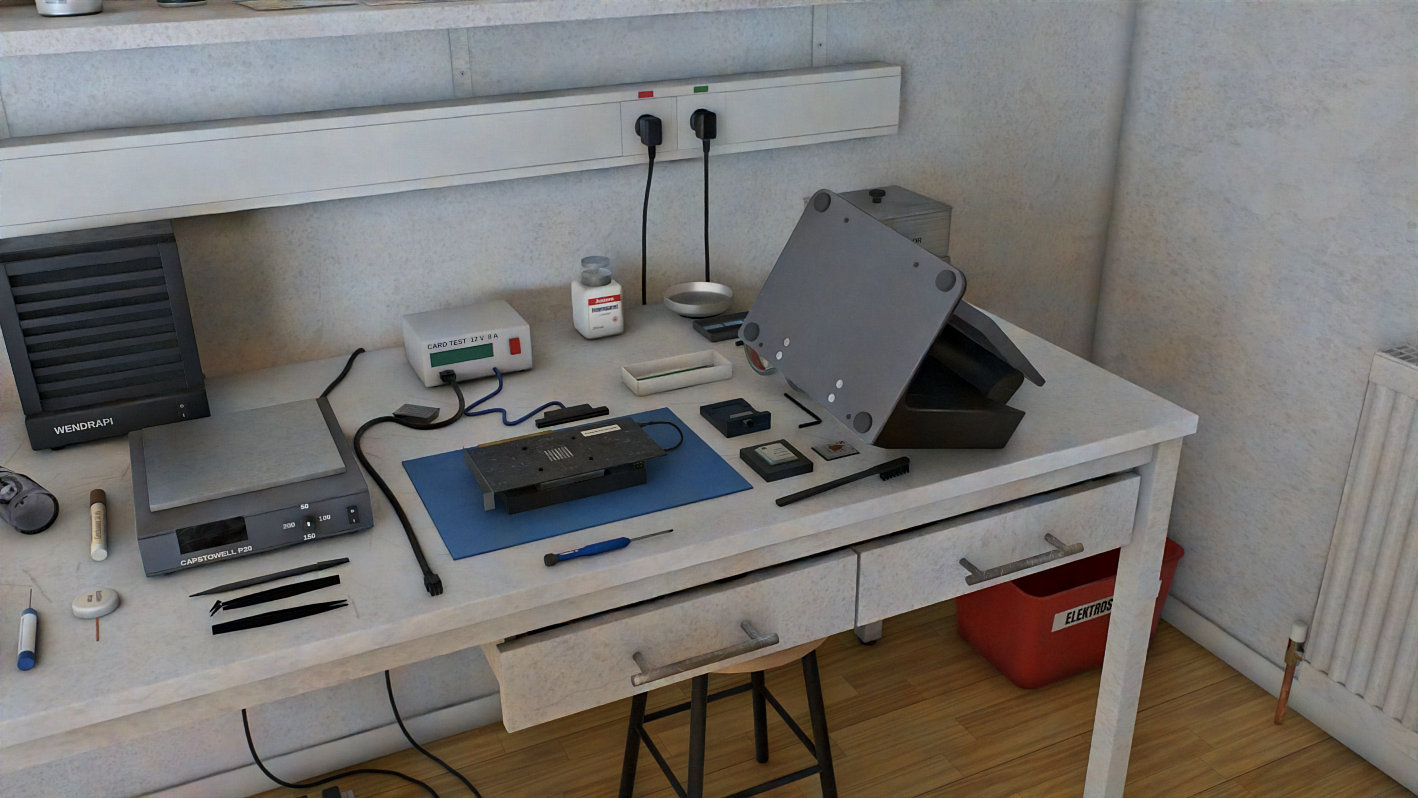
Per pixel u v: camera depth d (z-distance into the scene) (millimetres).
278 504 1203
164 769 1898
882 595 1392
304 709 1968
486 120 1681
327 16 1340
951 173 2141
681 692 2211
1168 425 1484
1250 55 1985
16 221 1474
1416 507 1754
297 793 1980
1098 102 2229
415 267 1777
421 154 1659
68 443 1434
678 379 1587
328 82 1630
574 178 1835
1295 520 2077
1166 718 2131
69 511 1306
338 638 1090
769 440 1449
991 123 2139
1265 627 2182
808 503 1306
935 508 1389
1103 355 2435
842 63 1964
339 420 1513
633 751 1877
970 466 1382
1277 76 1946
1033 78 2143
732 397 1567
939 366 1451
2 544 1243
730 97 1832
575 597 1213
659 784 1991
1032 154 2206
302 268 1706
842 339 1322
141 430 1364
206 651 1070
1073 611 2147
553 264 1872
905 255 1281
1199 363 2208
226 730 1920
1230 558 2228
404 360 1694
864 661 2291
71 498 1333
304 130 1580
